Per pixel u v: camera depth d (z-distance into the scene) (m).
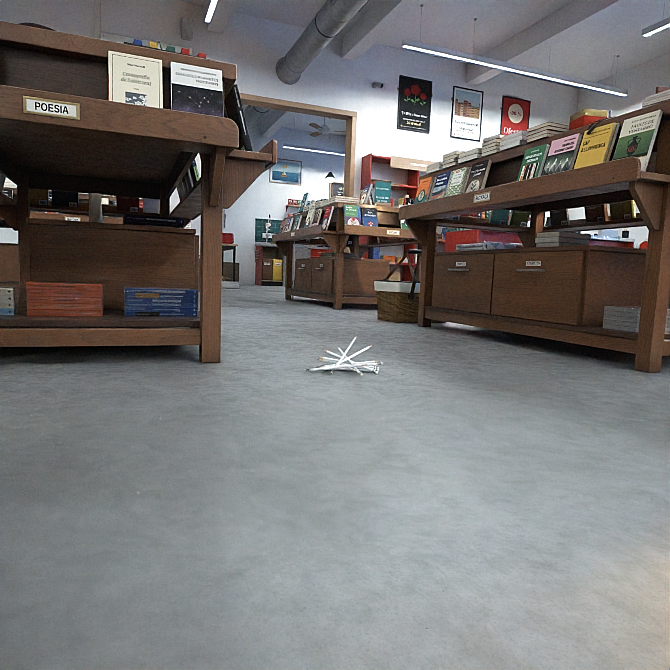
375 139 7.578
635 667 0.402
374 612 0.456
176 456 0.815
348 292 4.624
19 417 0.988
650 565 0.551
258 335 2.421
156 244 2.009
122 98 1.406
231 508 0.644
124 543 0.553
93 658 0.389
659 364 1.810
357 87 7.389
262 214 11.907
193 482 0.718
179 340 1.616
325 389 1.335
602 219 3.075
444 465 0.823
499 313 2.520
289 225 5.446
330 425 1.017
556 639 0.430
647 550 0.582
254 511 0.639
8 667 0.377
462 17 6.573
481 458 0.863
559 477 0.792
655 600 0.490
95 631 0.418
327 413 1.105
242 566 0.518
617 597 0.492
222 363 1.651
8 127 1.351
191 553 0.538
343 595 0.478
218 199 1.564
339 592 0.482
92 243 1.929
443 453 0.880
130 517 0.611
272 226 12.014
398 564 0.533
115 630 0.420
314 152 12.175
